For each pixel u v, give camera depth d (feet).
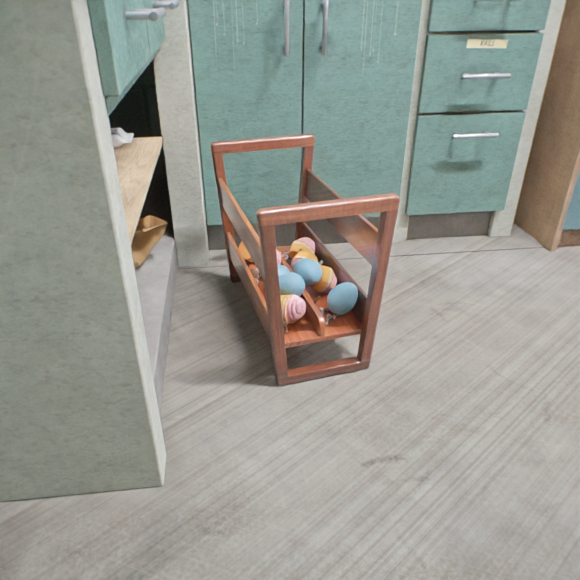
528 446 3.078
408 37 4.415
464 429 3.197
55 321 2.244
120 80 2.023
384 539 2.570
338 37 4.352
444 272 4.920
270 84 4.478
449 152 4.977
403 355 3.833
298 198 4.599
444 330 4.104
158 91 4.218
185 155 4.504
